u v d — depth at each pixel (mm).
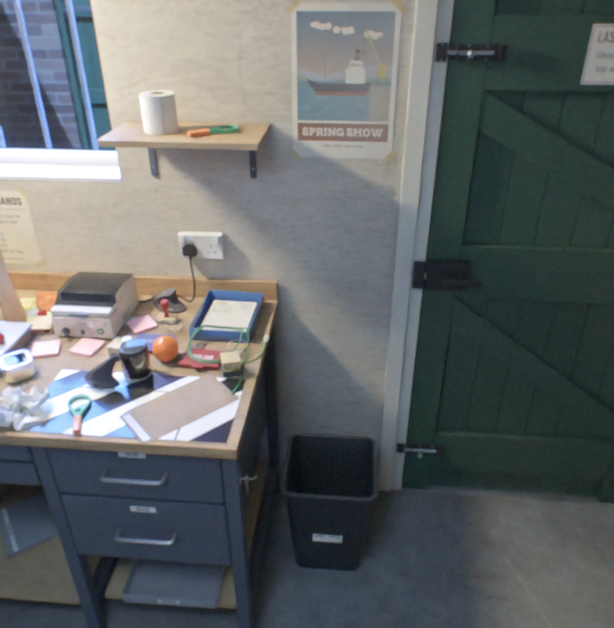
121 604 2018
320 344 2131
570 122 1693
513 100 1677
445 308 2009
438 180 1790
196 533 1617
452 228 1863
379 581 2092
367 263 1952
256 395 1983
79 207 1945
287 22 1610
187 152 1818
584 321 2011
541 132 1696
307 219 1893
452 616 1978
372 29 1598
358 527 1973
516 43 1585
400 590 2061
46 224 1988
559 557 2175
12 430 1463
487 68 1622
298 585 2079
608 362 2084
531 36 1573
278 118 1741
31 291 2096
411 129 1707
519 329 2050
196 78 1705
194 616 1980
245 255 1978
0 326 1792
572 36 1564
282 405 2291
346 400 2250
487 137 1735
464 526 2297
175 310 1956
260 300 1943
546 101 1670
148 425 1472
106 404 1546
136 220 1950
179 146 1566
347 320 2070
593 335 2035
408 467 2393
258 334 1845
